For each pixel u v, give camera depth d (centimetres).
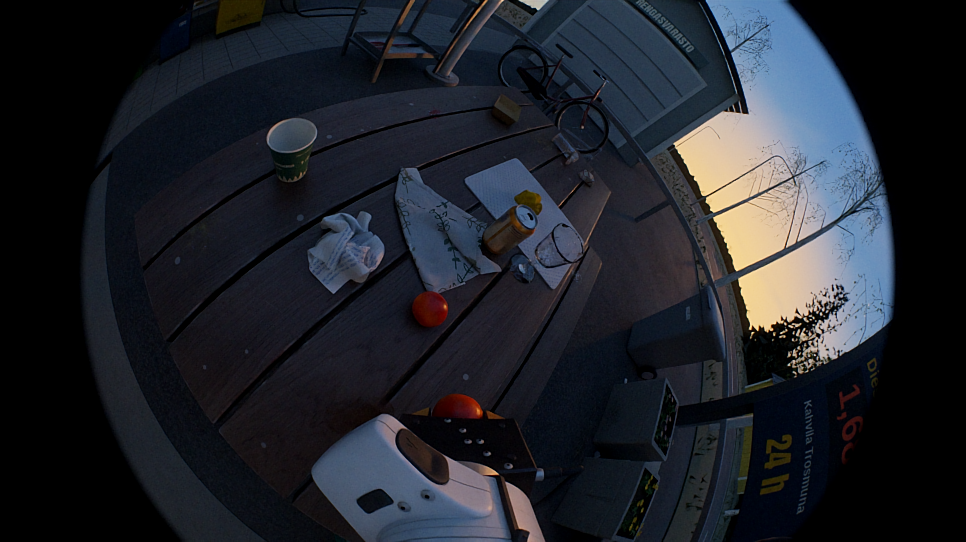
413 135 55.0
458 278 47.6
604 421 150.7
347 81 139.4
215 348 20.4
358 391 31.3
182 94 47.9
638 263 284.3
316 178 38.1
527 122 92.1
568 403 144.4
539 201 66.3
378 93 151.9
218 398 18.1
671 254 418.9
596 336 182.9
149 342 32.6
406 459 8.5
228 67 75.8
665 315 187.3
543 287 59.8
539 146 88.0
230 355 21.7
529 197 65.1
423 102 62.1
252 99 90.1
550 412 134.6
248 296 26.1
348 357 32.4
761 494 38.6
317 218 36.9
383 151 48.5
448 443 16.7
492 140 72.5
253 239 28.7
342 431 27.5
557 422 134.5
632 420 133.2
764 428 73.6
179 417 33.2
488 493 9.1
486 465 14.2
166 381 34.5
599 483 107.9
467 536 6.3
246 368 22.7
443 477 8.8
